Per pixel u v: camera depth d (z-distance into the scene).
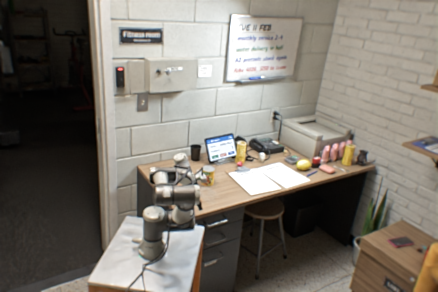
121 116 2.136
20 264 2.486
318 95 2.972
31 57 5.891
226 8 2.227
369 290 2.323
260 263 2.655
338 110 2.834
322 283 2.526
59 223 2.915
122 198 2.360
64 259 2.555
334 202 2.936
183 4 2.076
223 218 2.009
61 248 2.654
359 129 2.700
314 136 2.529
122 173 2.287
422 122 2.305
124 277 1.458
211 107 2.453
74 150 4.139
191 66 2.149
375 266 2.256
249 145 2.714
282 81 2.710
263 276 2.539
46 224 2.893
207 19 2.188
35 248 2.637
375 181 2.646
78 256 2.590
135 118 2.188
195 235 1.727
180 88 2.167
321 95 2.955
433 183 2.300
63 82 6.277
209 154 2.380
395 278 2.151
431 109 2.249
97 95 2.163
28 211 3.033
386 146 2.532
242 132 2.693
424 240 2.301
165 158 2.415
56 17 5.859
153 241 1.537
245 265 2.623
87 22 6.114
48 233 2.796
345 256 2.806
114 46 1.962
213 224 1.927
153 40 2.058
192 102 2.357
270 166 2.439
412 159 2.397
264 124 2.781
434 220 2.333
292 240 2.929
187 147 2.482
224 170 2.335
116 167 2.248
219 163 2.410
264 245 2.843
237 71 2.430
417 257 2.143
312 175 2.367
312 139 2.551
